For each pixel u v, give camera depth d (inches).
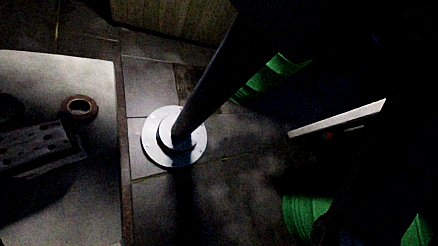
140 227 36.57
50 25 43.98
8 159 8.32
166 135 42.00
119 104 44.64
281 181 62.88
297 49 12.06
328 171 80.67
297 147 76.28
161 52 58.69
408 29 10.33
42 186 10.83
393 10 8.98
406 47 170.15
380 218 9.14
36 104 12.33
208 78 20.56
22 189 10.31
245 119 66.69
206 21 59.23
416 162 8.54
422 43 9.78
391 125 9.62
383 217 9.08
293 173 67.64
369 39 118.90
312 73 118.90
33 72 12.99
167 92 53.41
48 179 11.10
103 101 14.65
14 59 12.67
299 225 51.38
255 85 56.11
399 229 8.86
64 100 12.69
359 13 9.42
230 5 55.72
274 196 58.37
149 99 49.37
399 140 9.16
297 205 53.47
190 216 42.35
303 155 76.08
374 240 9.72
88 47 46.65
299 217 51.63
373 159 9.89
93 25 49.97
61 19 45.95
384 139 9.71
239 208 49.94
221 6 55.27
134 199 37.98
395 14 9.17
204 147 50.12
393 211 8.86
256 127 68.04
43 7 44.81
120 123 42.88
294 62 13.04
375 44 128.66
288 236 54.69
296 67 47.73
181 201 42.66
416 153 8.55
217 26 62.51
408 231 30.72
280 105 83.19
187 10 53.64
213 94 21.76
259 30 12.02
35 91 12.60
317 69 127.05
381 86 190.66
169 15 53.77
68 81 13.95
